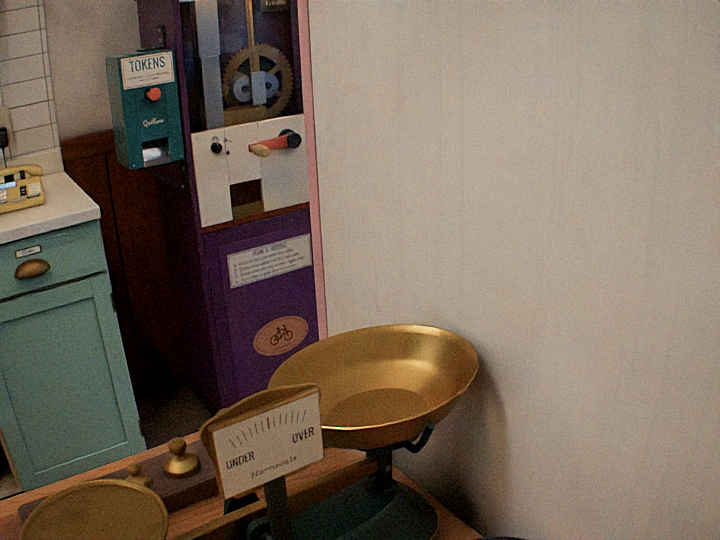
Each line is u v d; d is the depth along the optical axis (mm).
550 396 528
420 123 580
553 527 560
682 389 417
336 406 584
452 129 548
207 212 2031
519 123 484
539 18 440
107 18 2082
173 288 2404
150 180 2337
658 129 387
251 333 2249
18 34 1919
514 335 548
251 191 2192
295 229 2225
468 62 511
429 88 558
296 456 453
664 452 440
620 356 458
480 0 481
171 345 2581
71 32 2028
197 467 682
